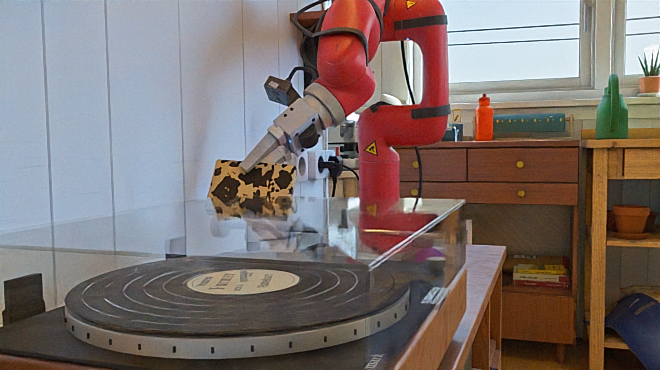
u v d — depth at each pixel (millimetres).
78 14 709
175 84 893
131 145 801
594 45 2619
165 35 869
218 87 1009
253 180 907
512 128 2551
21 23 633
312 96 943
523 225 2655
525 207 2646
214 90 997
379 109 1171
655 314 2133
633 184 2512
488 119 2481
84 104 720
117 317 440
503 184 2288
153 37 843
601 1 2570
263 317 435
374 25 974
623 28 2597
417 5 1097
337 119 945
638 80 2592
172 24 884
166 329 409
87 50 723
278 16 1226
